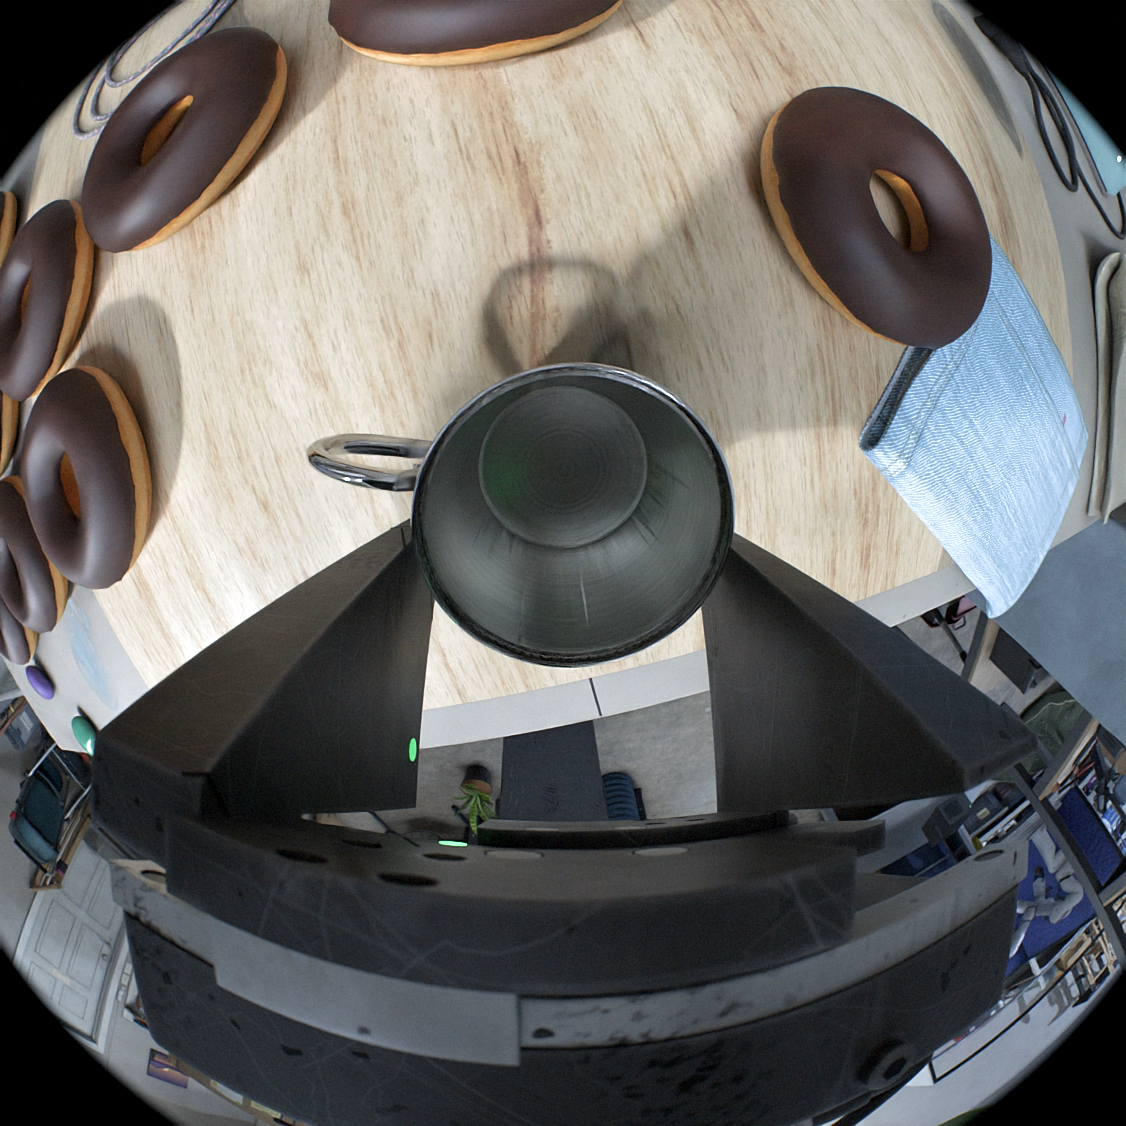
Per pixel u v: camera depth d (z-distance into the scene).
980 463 0.148
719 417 0.142
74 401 0.081
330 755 0.051
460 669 0.180
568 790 0.399
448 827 1.706
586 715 0.197
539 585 0.135
